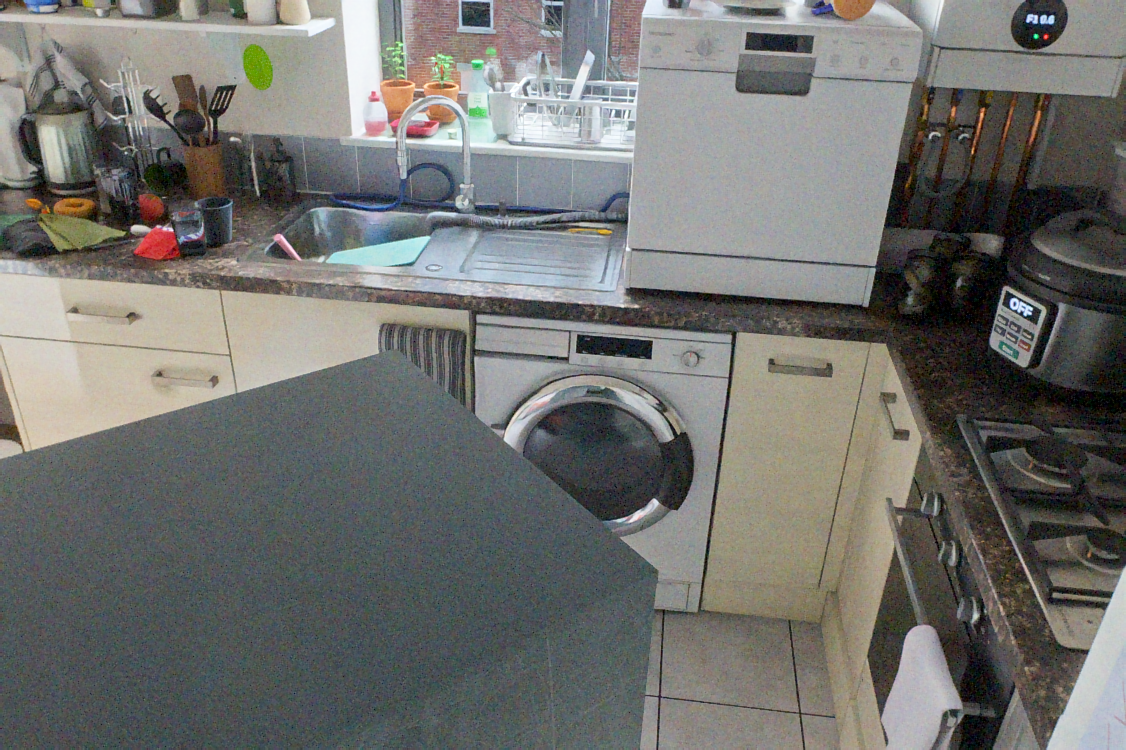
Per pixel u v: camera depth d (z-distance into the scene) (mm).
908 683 1508
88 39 2567
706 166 1992
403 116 2339
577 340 2166
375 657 620
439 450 834
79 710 575
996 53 2006
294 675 604
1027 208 2018
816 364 2109
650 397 2161
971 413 1721
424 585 682
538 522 749
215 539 719
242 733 564
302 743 559
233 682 598
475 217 2483
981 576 1352
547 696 687
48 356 2361
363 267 2224
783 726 2216
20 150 2617
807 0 2050
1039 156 2342
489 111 2829
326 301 2186
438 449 836
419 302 2135
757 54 1857
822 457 2225
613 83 2712
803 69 1857
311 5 2450
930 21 2068
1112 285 1628
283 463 810
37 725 564
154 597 662
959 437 1648
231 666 609
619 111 2781
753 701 2279
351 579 685
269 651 622
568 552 718
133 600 659
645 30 1867
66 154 2553
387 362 973
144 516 741
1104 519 1374
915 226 2528
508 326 2185
